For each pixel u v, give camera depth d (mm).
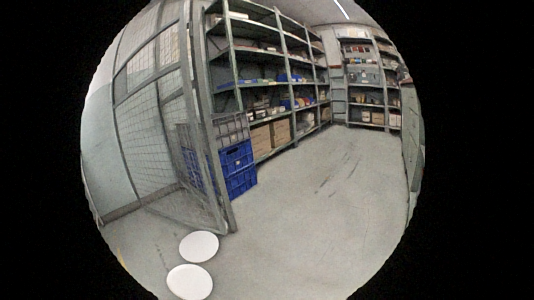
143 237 812
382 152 1468
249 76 2003
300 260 626
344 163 1473
